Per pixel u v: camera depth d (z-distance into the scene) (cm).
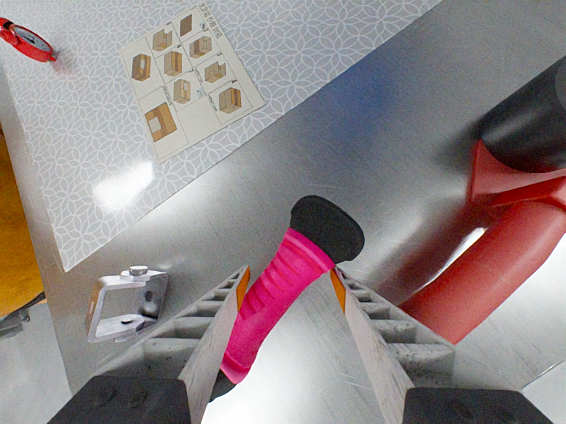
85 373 18.0
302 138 19.1
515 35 17.6
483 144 15.8
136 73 24.7
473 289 10.8
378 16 20.4
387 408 6.6
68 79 26.9
